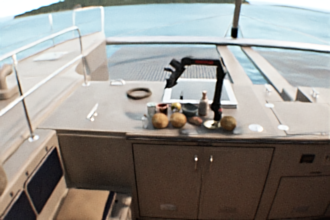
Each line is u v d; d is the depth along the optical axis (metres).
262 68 3.807
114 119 1.832
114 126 1.740
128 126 1.737
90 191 1.686
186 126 1.723
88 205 1.556
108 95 2.244
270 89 2.327
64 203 1.589
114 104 2.067
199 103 1.826
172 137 1.631
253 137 1.580
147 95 2.167
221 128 1.688
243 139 1.586
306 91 2.287
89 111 1.960
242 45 5.262
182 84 2.474
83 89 2.400
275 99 2.113
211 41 5.286
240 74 3.520
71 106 2.053
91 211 1.522
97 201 1.606
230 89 2.211
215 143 1.622
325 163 1.625
